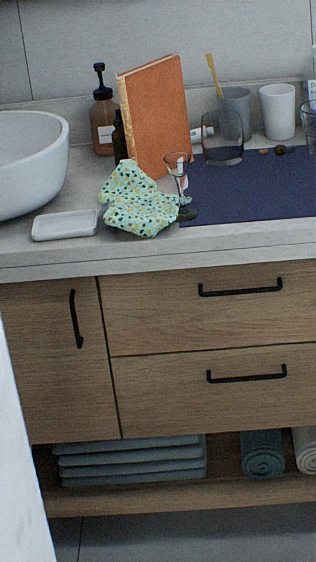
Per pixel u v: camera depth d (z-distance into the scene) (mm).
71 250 1700
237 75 2056
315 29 2002
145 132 1853
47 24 2013
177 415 1893
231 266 1734
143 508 2053
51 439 1931
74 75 2065
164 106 1867
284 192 1792
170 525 2208
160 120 1870
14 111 1959
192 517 2224
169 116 1883
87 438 1927
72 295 1745
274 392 1862
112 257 1705
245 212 1737
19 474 610
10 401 603
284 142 2008
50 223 1781
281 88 2029
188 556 2116
